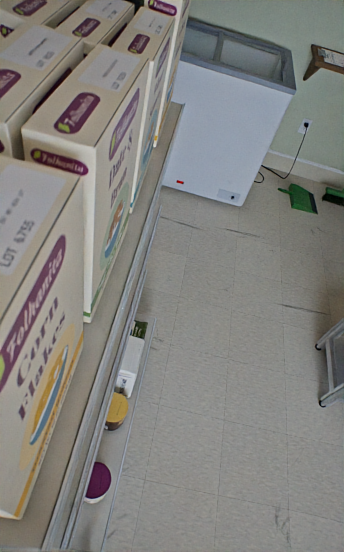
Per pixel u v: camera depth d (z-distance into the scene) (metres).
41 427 0.324
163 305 1.912
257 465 1.525
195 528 1.337
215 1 2.162
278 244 2.409
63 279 0.268
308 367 1.877
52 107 0.294
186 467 1.461
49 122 0.280
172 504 1.369
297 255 2.384
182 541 1.304
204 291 2.031
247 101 1.944
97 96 0.319
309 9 2.132
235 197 2.437
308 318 2.078
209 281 2.084
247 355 1.841
